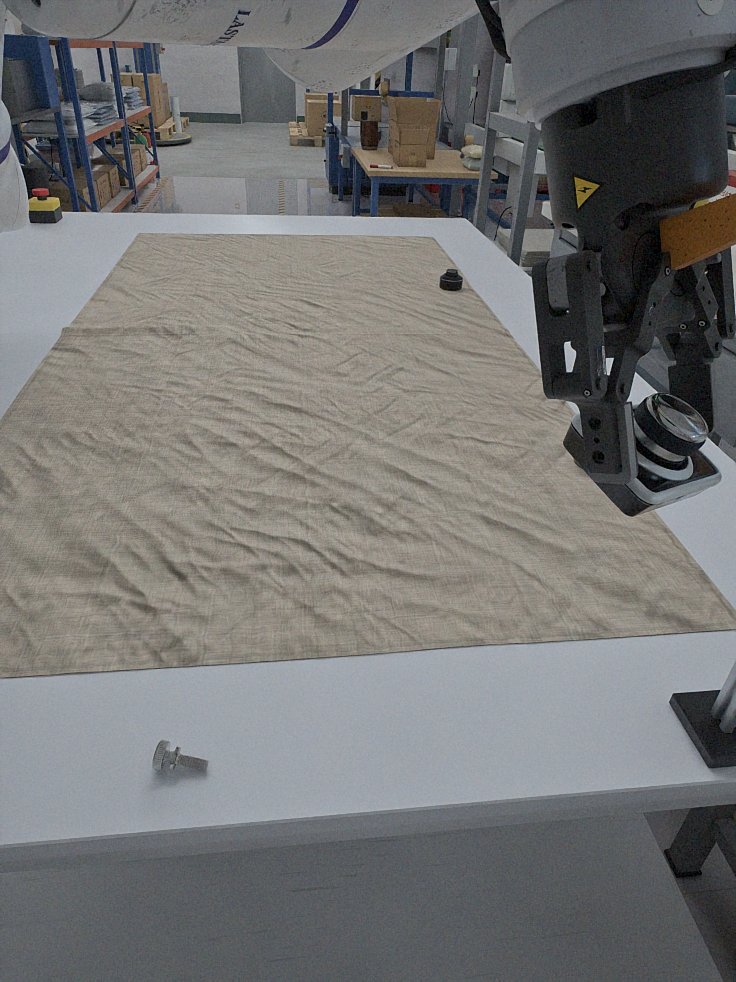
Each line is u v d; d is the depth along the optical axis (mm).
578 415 332
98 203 4969
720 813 1074
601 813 495
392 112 4357
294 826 439
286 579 631
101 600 597
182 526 694
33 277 1395
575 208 290
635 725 508
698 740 489
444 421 916
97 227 1787
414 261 1615
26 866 446
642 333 286
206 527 694
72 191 4437
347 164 4999
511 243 2260
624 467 303
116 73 5307
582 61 258
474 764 475
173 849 455
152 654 548
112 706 505
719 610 618
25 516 698
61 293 1314
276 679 532
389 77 6864
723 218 269
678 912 913
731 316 352
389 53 370
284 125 12283
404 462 820
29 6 248
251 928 876
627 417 296
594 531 715
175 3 260
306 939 868
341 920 888
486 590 629
